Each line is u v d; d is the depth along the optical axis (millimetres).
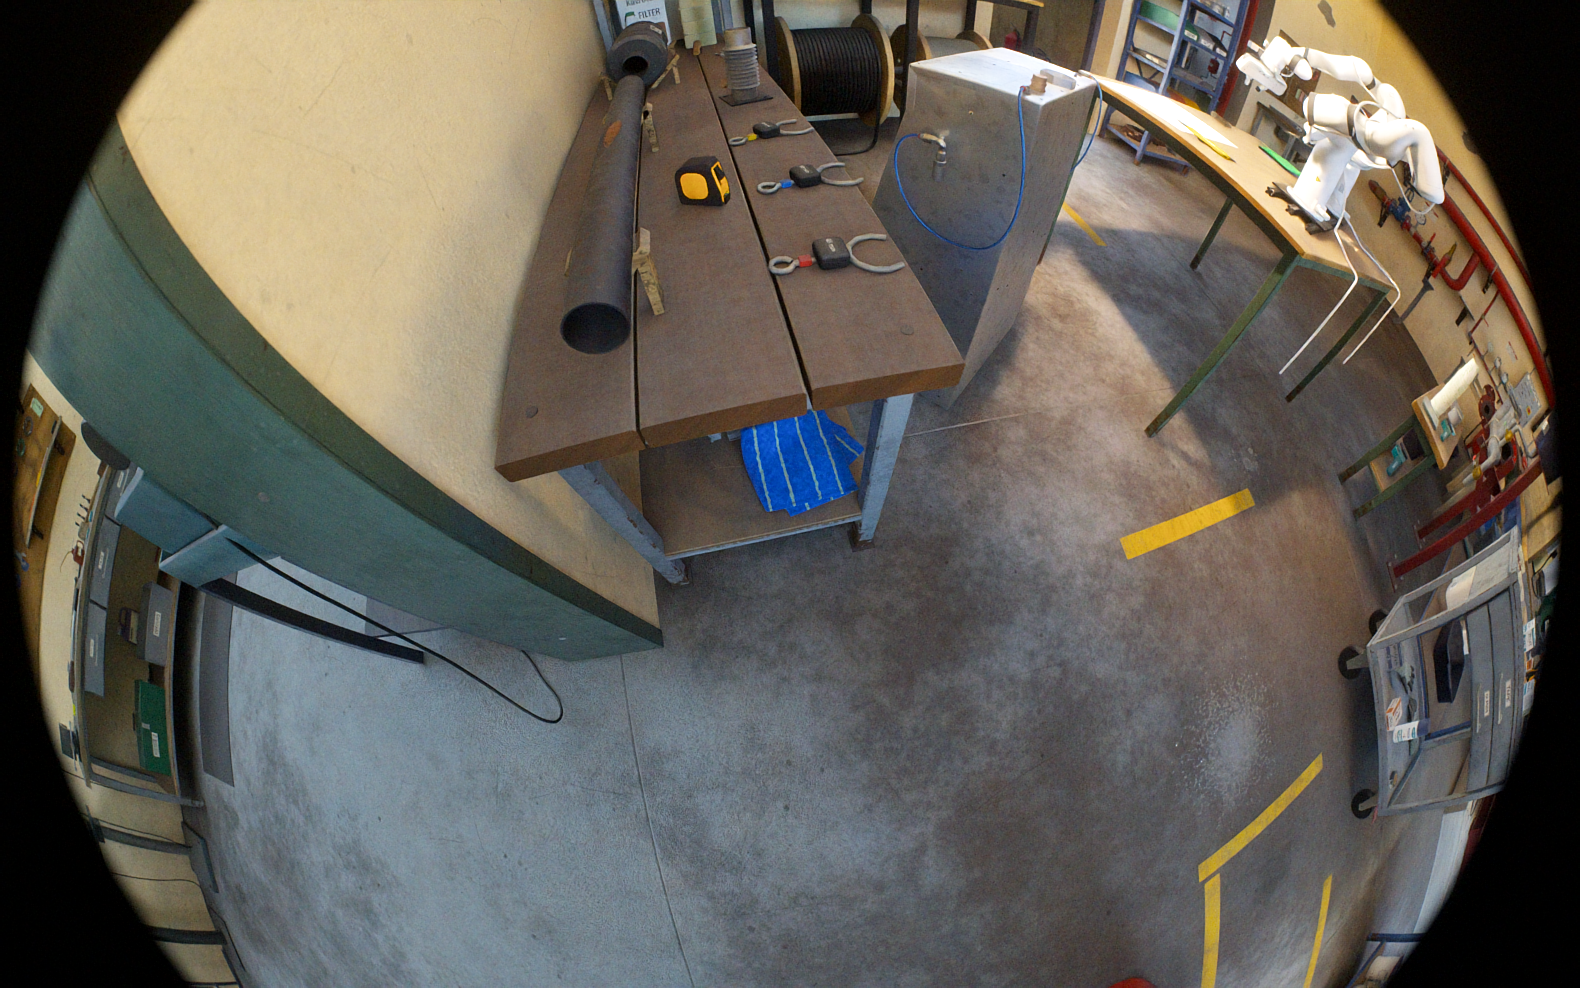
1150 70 1616
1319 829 529
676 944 702
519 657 1002
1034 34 1214
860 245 561
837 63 1451
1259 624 881
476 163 451
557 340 522
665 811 847
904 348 479
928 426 1205
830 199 617
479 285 479
